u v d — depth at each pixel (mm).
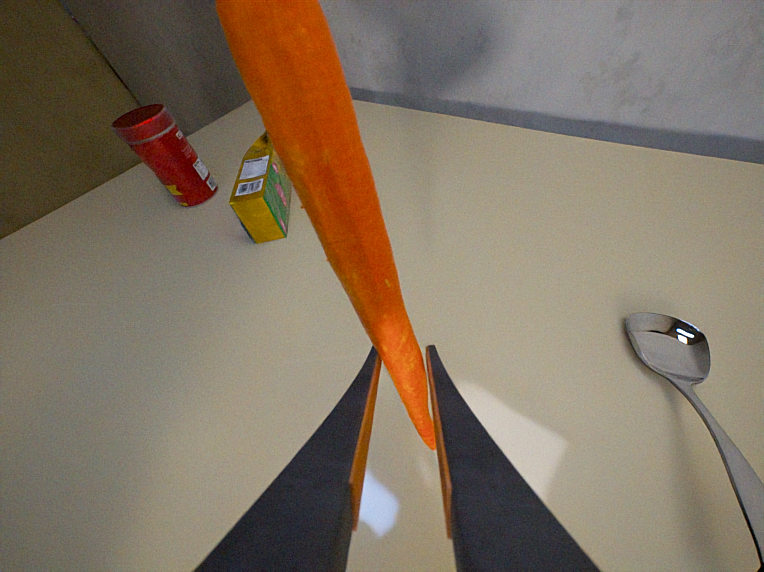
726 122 526
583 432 239
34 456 302
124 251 491
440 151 520
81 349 377
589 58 570
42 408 334
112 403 323
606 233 355
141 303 410
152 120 431
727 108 514
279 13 62
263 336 344
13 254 538
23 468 296
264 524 62
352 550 218
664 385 250
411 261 377
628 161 426
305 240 434
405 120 611
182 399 312
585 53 569
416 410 152
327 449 82
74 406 328
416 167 501
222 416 294
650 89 551
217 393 310
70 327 403
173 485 264
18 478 291
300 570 54
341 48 882
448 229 401
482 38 650
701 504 205
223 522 241
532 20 581
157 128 439
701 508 204
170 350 353
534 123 706
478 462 75
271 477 255
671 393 246
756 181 367
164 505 255
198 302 393
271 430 278
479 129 544
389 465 246
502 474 71
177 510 252
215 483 259
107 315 406
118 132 430
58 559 245
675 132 572
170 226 514
